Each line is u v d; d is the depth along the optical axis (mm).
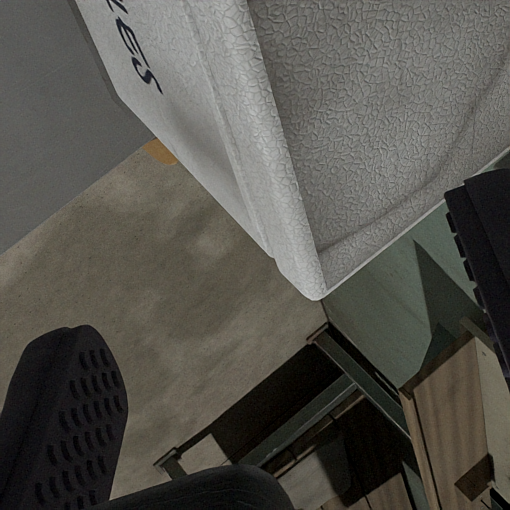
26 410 151
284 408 3193
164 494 55
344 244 572
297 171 505
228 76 456
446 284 1984
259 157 495
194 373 2760
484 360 1950
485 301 129
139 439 2797
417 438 2022
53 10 612
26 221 705
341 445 3025
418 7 483
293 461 2946
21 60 620
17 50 614
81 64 651
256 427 3159
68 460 148
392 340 2592
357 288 2537
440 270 1960
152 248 2336
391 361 2744
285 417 3234
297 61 456
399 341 2544
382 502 3592
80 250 2195
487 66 550
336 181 530
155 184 2211
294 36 444
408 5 478
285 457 2910
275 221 544
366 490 3429
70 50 638
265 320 2812
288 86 462
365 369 3068
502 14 529
